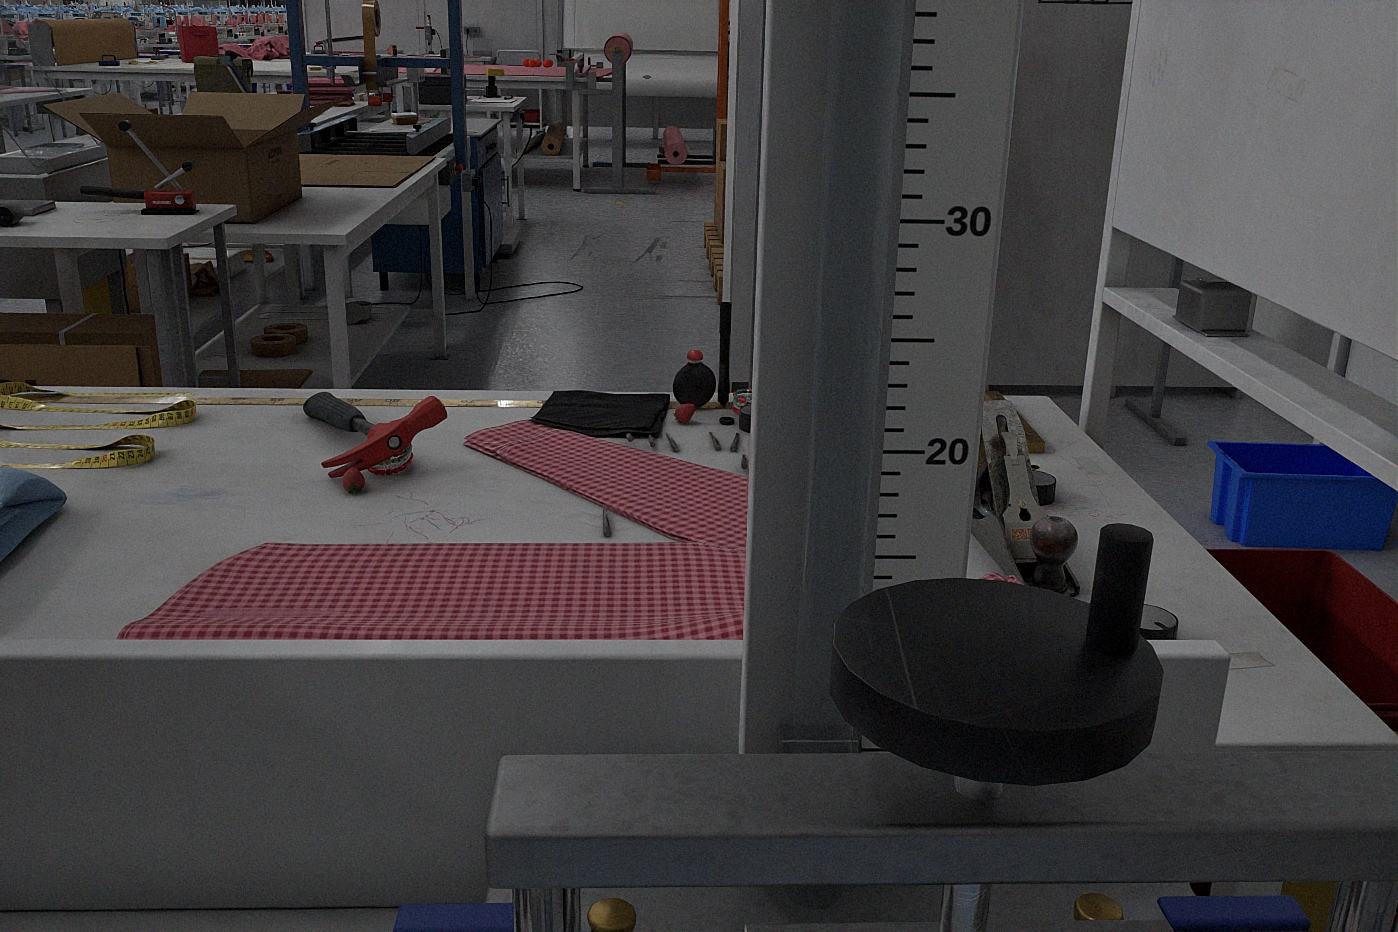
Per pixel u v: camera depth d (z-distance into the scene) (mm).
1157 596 1176
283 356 4392
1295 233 1212
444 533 1277
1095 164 4621
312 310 5050
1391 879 363
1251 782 375
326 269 3411
